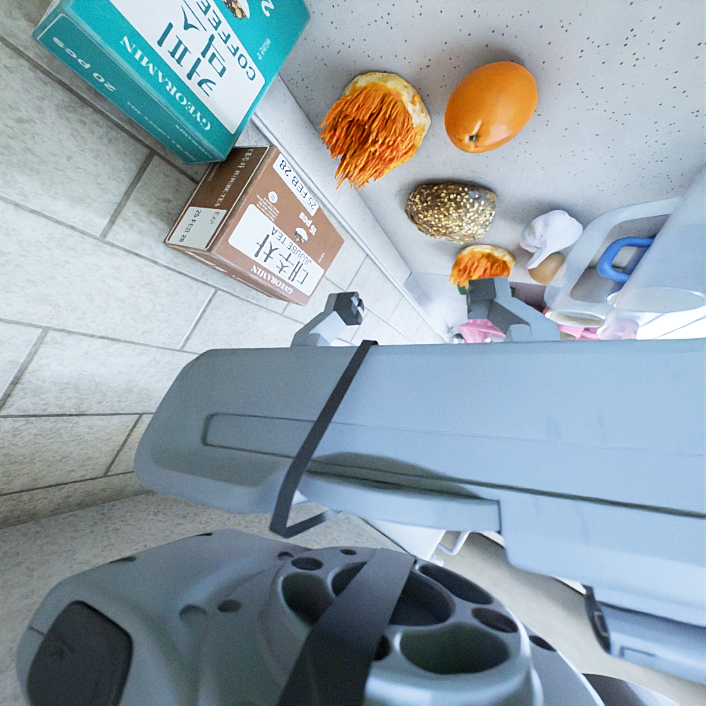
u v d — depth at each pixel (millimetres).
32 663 59
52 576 217
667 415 61
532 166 244
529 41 163
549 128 207
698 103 165
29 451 229
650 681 1131
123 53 131
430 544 382
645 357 68
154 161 208
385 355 93
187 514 325
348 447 81
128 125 189
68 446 250
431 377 83
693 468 57
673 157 199
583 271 362
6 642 173
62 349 216
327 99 245
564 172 239
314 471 79
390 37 184
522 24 157
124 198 204
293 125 264
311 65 220
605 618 55
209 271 275
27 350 201
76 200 187
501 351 81
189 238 191
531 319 92
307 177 303
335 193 339
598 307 337
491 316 112
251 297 325
